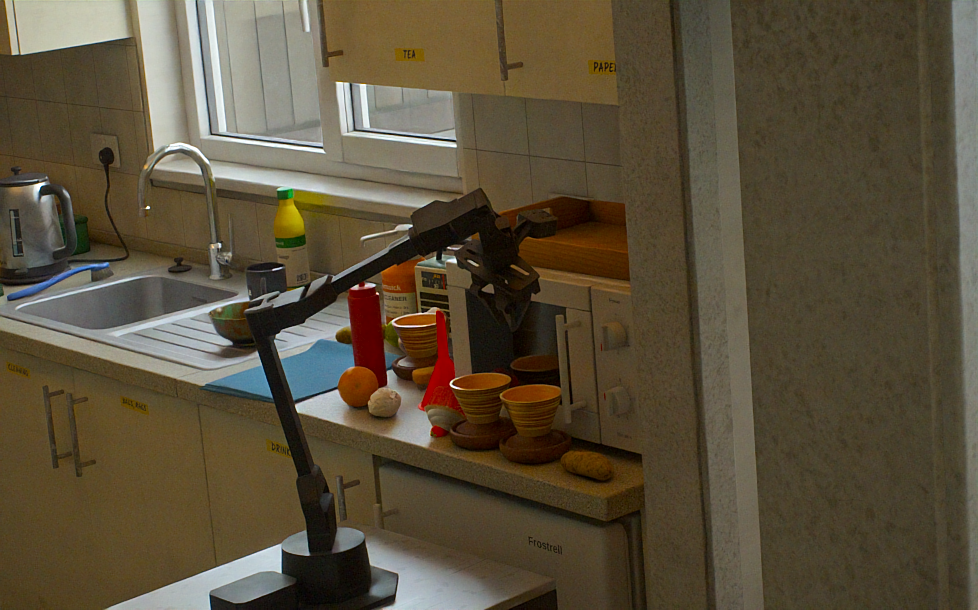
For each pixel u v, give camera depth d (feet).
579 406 11.045
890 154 3.083
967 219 3.064
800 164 3.215
